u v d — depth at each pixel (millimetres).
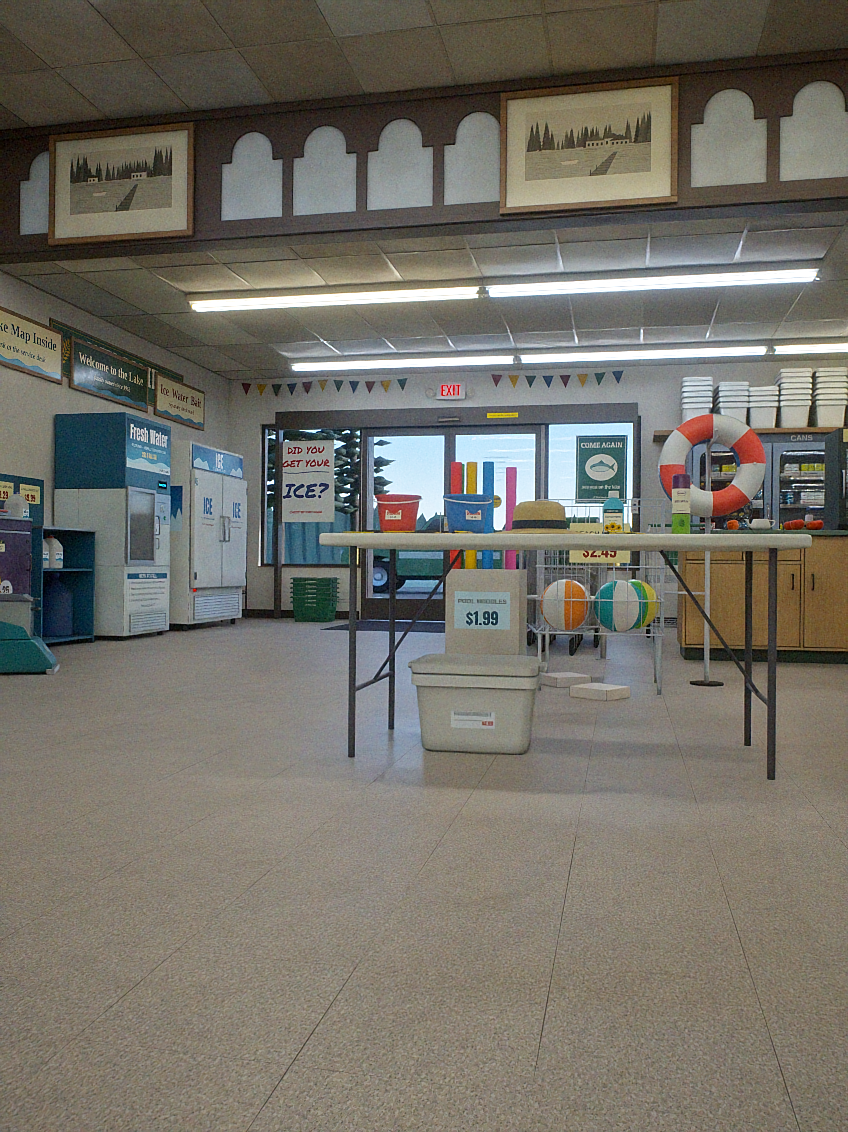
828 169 5672
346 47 5681
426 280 7379
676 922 1721
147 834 2247
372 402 11059
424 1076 1194
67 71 5990
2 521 6393
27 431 7579
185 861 2046
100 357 8572
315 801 2575
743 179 5772
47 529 7147
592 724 3878
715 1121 1103
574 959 1554
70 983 1448
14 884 1890
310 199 6345
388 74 5987
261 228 6382
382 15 5346
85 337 8359
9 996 1403
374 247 6631
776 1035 1307
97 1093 1149
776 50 5669
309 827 2320
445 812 2473
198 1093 1151
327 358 10104
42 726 3708
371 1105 1129
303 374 11086
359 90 6193
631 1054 1253
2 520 6393
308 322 8700
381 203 6243
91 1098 1138
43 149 6741
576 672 5784
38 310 7707
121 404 8974
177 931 1657
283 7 5279
